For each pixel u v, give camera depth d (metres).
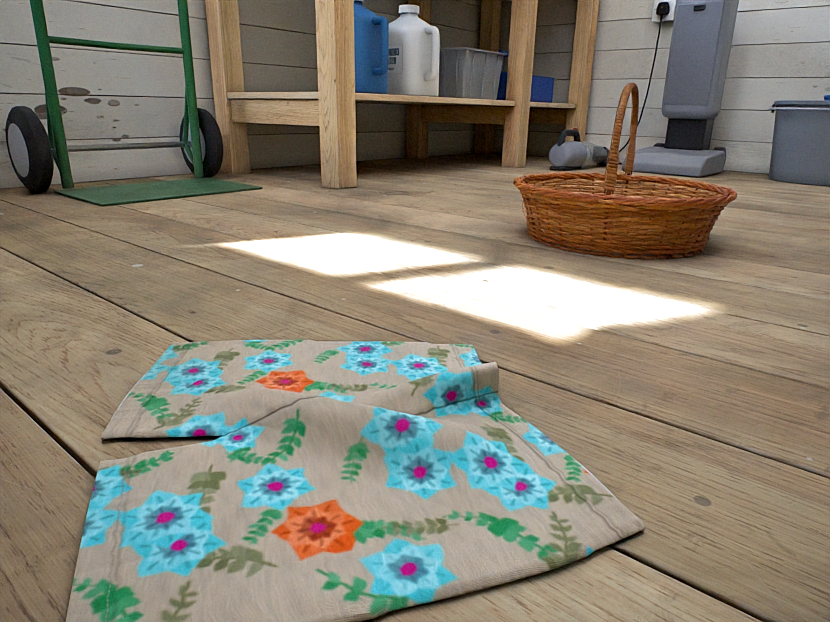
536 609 0.250
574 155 2.125
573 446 0.374
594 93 2.584
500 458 0.343
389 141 2.472
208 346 0.501
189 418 0.383
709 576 0.269
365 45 1.587
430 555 0.271
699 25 2.040
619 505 0.309
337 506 0.303
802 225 1.172
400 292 0.680
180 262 0.789
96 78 1.534
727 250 0.932
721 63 2.048
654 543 0.290
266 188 1.519
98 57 1.526
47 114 1.331
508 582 0.264
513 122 2.179
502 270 0.784
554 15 2.611
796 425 0.404
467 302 0.650
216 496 0.309
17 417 0.392
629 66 2.460
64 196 1.328
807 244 0.991
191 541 0.276
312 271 0.759
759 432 0.394
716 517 0.309
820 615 0.249
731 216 1.254
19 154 1.321
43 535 0.285
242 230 1.000
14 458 0.347
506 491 0.318
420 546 0.277
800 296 0.699
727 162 2.312
